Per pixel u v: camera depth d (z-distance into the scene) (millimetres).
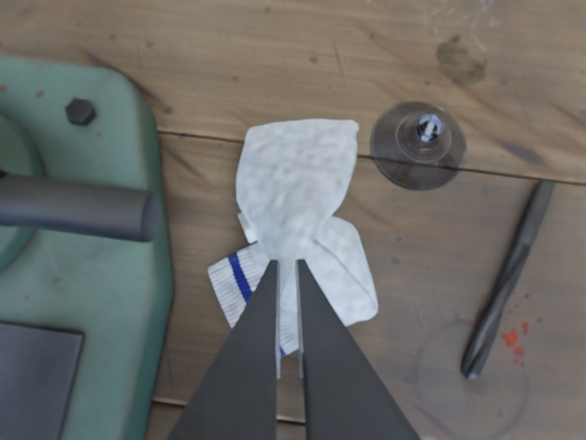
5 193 130
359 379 129
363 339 241
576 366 237
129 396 201
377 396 123
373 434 111
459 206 260
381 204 260
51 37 290
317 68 284
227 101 278
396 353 239
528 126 273
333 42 288
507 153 268
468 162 267
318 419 116
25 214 131
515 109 276
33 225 134
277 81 281
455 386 234
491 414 231
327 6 296
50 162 229
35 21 293
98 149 230
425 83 281
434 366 237
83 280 213
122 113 236
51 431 192
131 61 285
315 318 156
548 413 231
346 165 212
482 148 269
